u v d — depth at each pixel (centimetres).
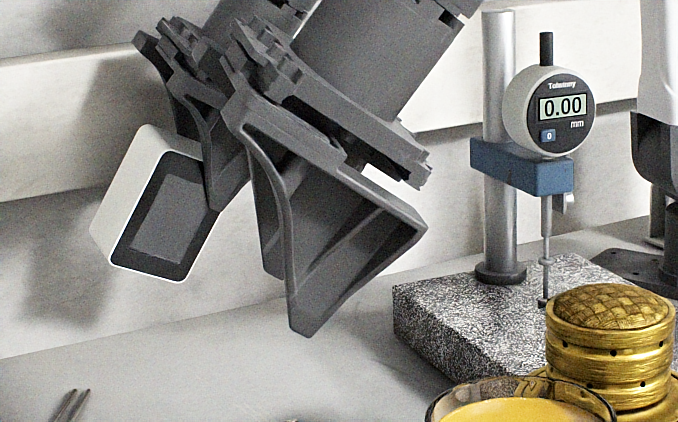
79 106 87.1
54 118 86.3
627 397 56.6
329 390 81.0
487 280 87.5
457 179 111.1
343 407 78.3
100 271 96.1
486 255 88.1
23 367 86.5
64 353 88.9
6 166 85.4
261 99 46.6
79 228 94.4
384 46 49.0
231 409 78.7
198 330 92.5
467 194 112.0
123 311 97.9
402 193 108.5
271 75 47.2
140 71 88.7
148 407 79.3
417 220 50.2
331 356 86.6
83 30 90.9
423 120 101.8
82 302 96.0
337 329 91.6
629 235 110.7
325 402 79.2
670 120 88.3
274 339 90.2
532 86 76.6
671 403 58.4
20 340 94.1
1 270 92.0
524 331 78.6
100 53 87.2
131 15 92.5
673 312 57.7
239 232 101.4
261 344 89.3
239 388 81.8
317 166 47.8
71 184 88.1
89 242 95.1
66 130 87.0
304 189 50.1
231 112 46.9
